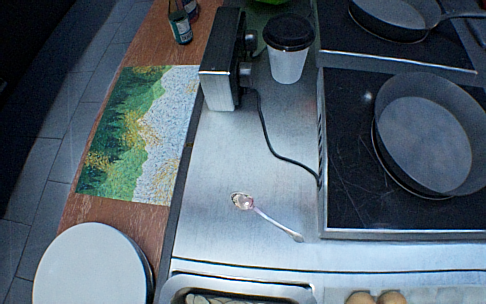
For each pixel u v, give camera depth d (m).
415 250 0.383
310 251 0.400
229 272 0.394
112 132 0.583
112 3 2.355
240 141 0.494
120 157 0.553
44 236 1.339
